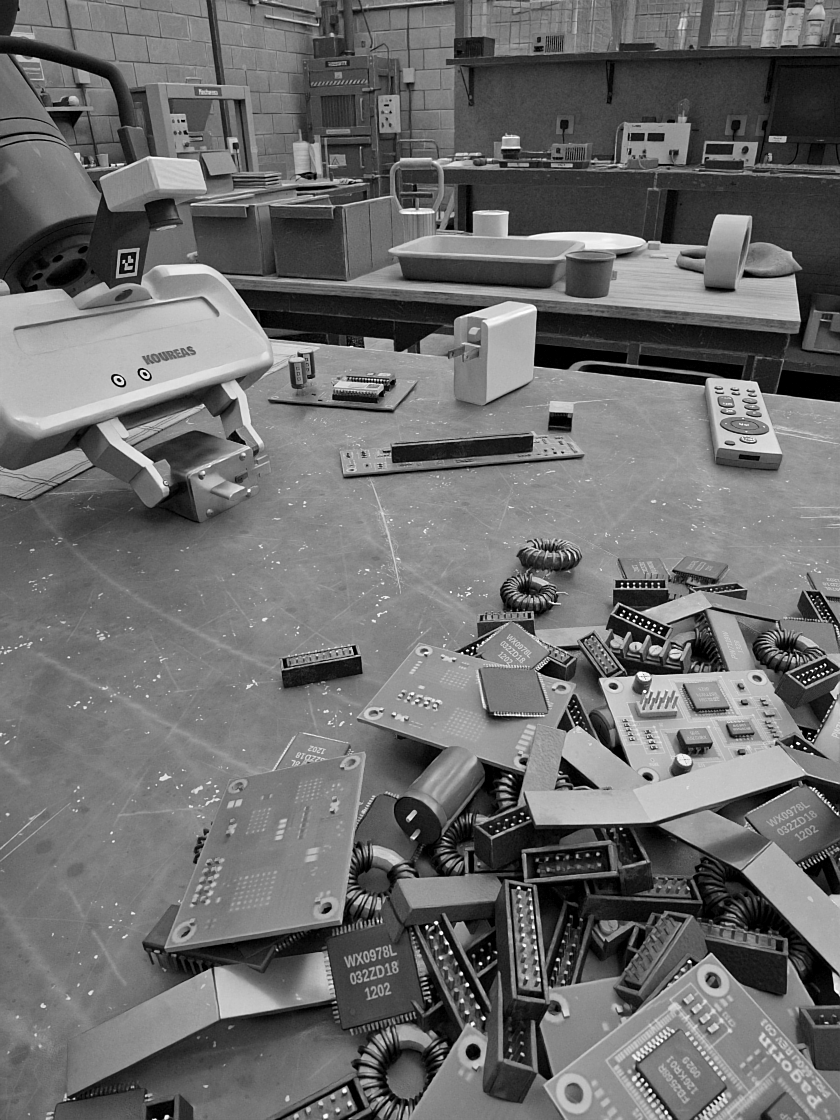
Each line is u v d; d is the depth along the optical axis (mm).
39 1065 157
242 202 1427
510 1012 143
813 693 221
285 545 357
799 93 2806
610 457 441
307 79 7596
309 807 199
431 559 343
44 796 225
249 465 395
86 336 358
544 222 3616
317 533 367
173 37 6058
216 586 327
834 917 160
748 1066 126
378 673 274
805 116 2838
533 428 484
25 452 319
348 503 395
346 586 325
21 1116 148
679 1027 131
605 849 181
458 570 335
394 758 237
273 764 236
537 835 182
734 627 266
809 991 169
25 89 364
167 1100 141
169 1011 157
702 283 1199
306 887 172
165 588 326
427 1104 135
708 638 273
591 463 434
